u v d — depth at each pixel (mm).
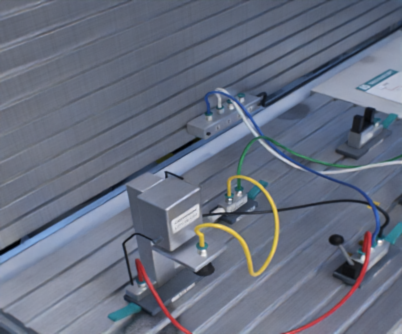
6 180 1009
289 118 1439
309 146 1348
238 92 1354
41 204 1100
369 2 1577
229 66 1295
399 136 1367
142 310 1001
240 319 980
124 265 1082
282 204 1212
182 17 1104
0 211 1024
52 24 911
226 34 1220
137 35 1046
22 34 882
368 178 1253
